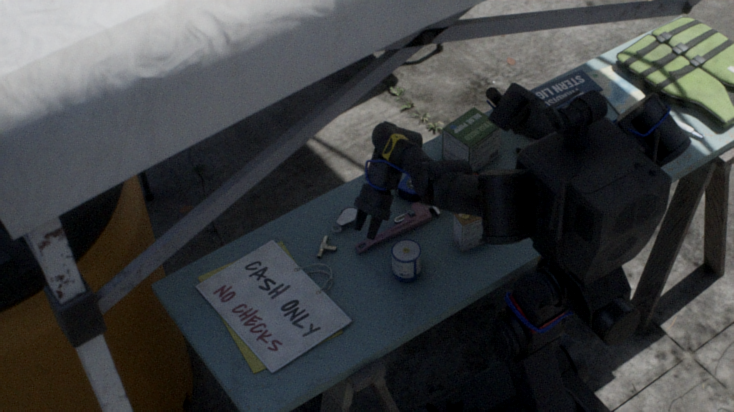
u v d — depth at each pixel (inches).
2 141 35.86
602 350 147.00
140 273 46.15
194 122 41.23
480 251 116.27
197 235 157.26
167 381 127.95
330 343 107.66
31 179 37.59
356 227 111.37
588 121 92.50
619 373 144.66
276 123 173.33
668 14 61.14
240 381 104.24
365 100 177.66
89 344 46.17
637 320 103.37
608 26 193.37
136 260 45.98
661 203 93.79
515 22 52.48
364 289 112.27
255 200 162.22
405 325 109.51
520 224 91.46
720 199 140.90
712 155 128.36
